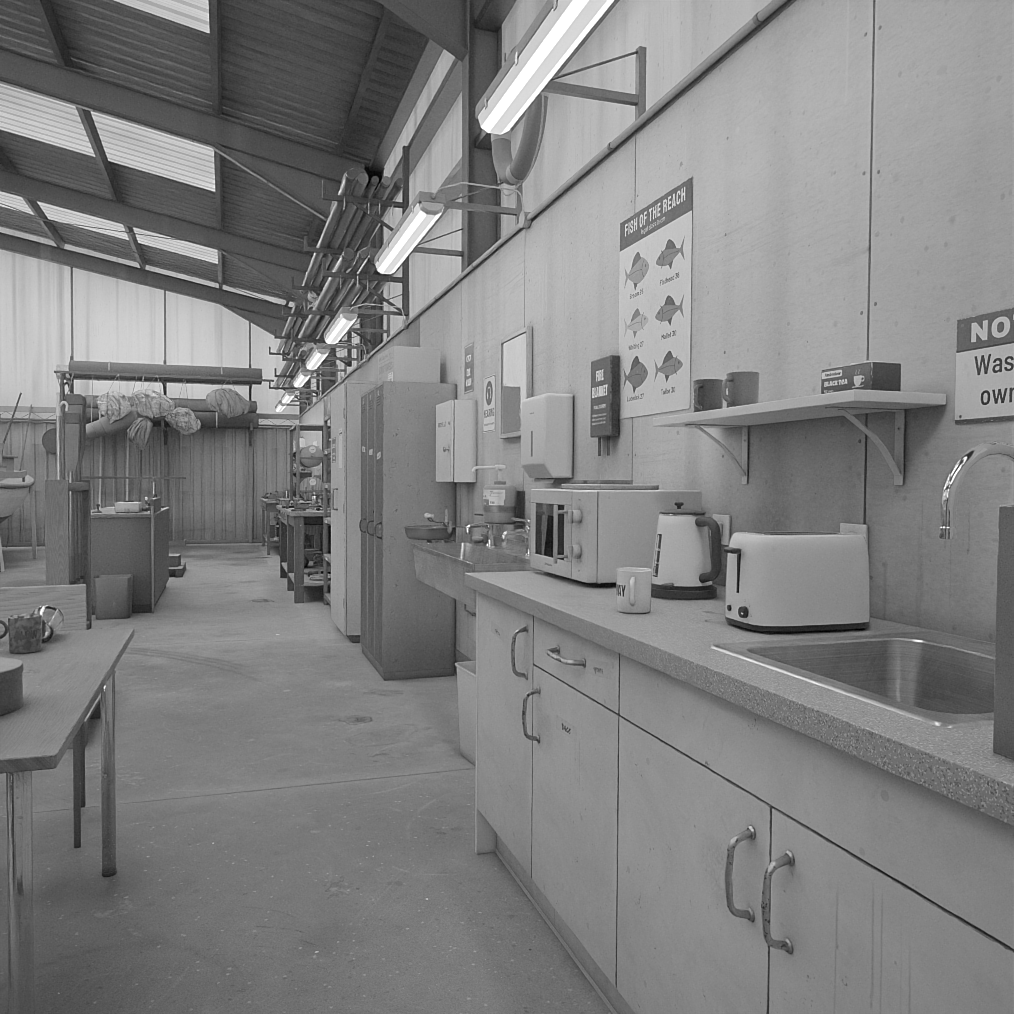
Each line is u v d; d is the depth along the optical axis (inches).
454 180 223.13
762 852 50.58
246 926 90.62
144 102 322.81
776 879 49.30
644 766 64.83
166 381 605.80
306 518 372.35
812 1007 46.31
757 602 65.20
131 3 271.83
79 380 609.58
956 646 60.13
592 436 125.91
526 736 86.16
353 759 145.22
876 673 62.80
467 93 198.02
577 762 77.20
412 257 298.10
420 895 97.64
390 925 91.00
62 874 102.29
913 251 69.30
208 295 627.35
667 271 107.57
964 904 36.73
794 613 64.99
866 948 42.38
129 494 621.20
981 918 35.91
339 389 256.29
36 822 117.74
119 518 299.37
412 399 202.62
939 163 66.75
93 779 134.77
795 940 47.67
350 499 247.72
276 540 552.56
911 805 39.56
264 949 86.20
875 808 41.75
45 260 595.22
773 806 49.92
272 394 651.11
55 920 91.61
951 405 65.73
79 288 607.68
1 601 117.73
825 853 45.26
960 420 64.77
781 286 85.73
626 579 74.78
